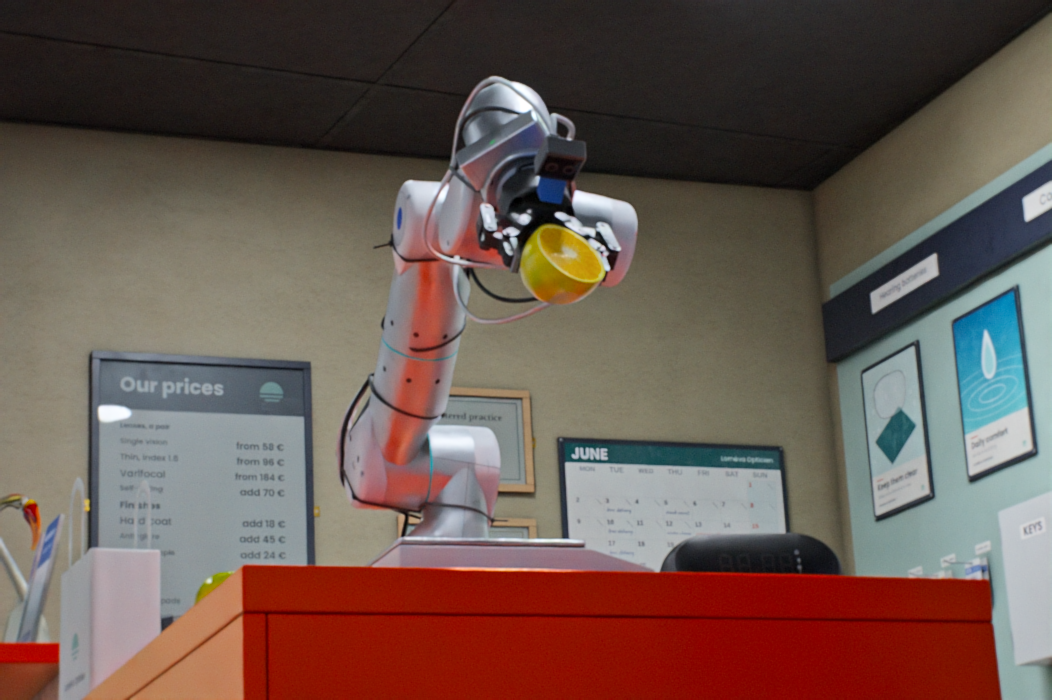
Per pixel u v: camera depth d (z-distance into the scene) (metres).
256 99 4.954
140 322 4.985
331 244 5.198
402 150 5.293
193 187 5.119
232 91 4.904
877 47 4.847
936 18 4.717
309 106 5.006
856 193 5.471
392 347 2.951
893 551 5.169
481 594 1.856
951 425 4.956
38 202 4.981
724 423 5.425
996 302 4.794
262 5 4.491
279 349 5.081
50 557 3.389
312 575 1.810
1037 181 4.635
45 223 4.973
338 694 1.790
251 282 5.103
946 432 4.975
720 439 5.409
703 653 1.911
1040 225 4.616
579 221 2.478
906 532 5.117
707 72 4.931
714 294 5.516
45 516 4.792
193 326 5.025
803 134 5.322
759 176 5.584
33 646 3.252
